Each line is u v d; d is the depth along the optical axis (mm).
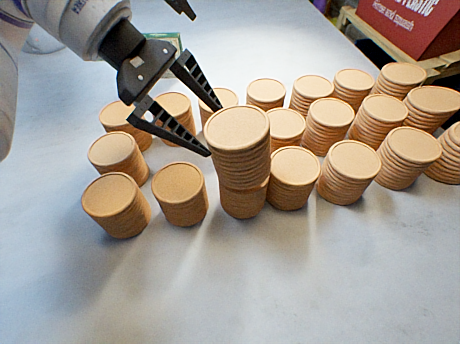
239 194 434
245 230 501
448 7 706
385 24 866
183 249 483
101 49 291
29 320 422
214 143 340
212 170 594
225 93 604
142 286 446
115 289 445
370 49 1141
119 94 301
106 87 806
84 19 257
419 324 399
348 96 614
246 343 391
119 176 467
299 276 447
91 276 459
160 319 415
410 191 541
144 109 300
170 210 455
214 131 359
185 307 424
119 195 443
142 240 497
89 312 424
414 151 478
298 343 388
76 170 608
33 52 937
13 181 595
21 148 659
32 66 895
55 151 648
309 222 507
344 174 451
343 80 618
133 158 509
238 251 476
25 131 698
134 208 450
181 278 452
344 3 1597
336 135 549
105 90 797
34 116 735
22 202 559
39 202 558
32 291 448
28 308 432
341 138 563
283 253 472
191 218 488
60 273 464
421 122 567
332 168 471
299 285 438
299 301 423
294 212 521
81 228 517
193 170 470
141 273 460
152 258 475
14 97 254
